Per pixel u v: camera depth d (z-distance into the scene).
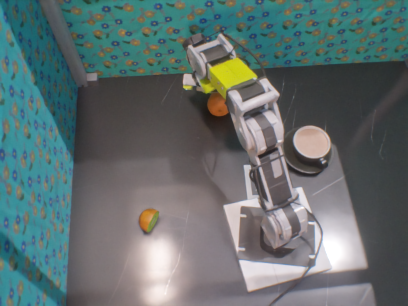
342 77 1.177
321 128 1.098
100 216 0.974
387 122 1.112
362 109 1.129
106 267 0.921
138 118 1.099
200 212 0.984
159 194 1.002
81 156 1.044
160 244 0.947
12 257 0.629
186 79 1.020
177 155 1.052
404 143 1.084
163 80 1.157
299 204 0.781
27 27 0.767
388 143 1.083
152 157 1.047
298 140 1.014
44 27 0.873
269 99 0.719
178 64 1.132
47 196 0.821
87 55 1.063
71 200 0.990
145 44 1.044
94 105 1.114
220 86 0.779
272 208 0.794
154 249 0.942
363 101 1.141
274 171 0.788
